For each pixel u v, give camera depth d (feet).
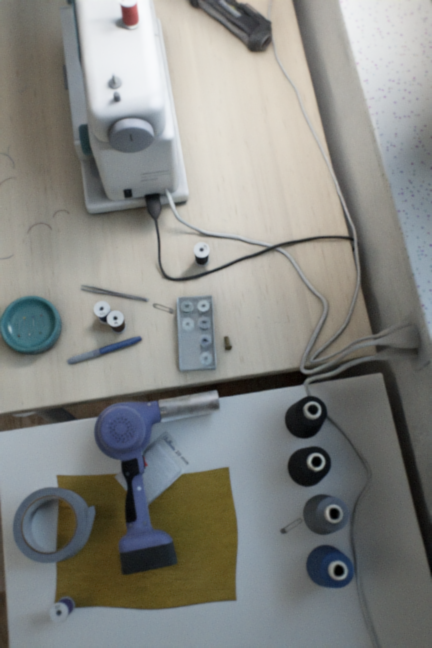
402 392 3.512
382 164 3.016
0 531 5.555
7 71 4.058
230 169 3.860
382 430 3.403
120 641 3.098
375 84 3.128
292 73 4.064
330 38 3.852
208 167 3.863
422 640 3.105
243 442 3.382
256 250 3.705
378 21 3.239
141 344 3.537
